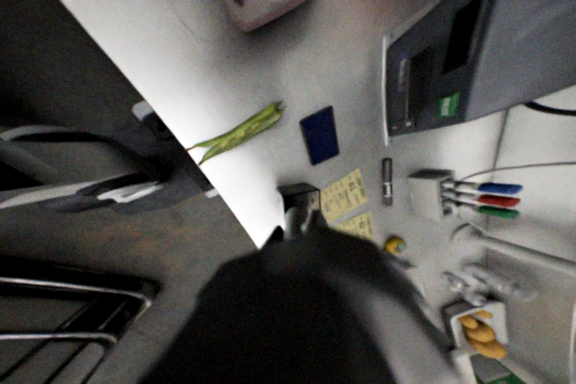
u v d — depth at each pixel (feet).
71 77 2.778
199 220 3.923
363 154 1.080
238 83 0.780
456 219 1.515
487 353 2.037
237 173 0.923
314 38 0.799
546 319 1.751
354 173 1.114
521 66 0.658
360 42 0.853
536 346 1.994
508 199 0.935
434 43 0.739
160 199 3.050
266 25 0.745
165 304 4.551
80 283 3.517
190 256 4.221
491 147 1.290
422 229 1.486
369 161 1.111
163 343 4.979
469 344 2.210
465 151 1.258
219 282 0.262
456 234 1.555
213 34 0.716
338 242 0.177
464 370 1.700
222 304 0.213
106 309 3.520
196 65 0.732
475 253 1.735
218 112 0.799
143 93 0.729
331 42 0.821
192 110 0.776
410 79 0.774
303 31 0.781
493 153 1.314
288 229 0.406
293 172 1.005
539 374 2.189
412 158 1.183
